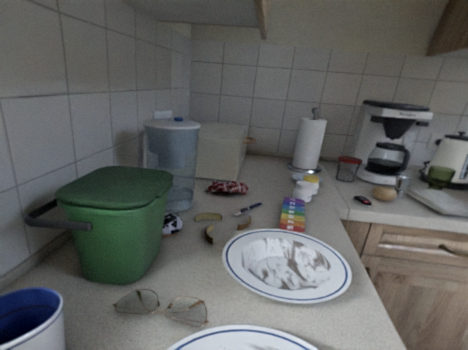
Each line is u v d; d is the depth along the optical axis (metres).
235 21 0.826
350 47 1.248
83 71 0.586
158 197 0.457
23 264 0.493
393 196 0.944
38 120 0.487
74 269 0.519
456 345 1.041
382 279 0.985
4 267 0.462
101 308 0.439
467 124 1.298
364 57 1.248
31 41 0.453
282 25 1.247
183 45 1.195
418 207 0.933
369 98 1.305
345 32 1.229
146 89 0.897
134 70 0.802
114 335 0.396
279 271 0.544
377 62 1.249
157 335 0.401
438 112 1.293
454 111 1.284
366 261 0.962
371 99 1.306
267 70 1.312
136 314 0.434
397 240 0.922
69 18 0.526
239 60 1.310
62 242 0.588
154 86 0.955
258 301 0.479
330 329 0.434
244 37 1.281
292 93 1.335
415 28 1.196
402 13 1.183
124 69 0.747
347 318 0.457
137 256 0.476
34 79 0.467
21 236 0.486
